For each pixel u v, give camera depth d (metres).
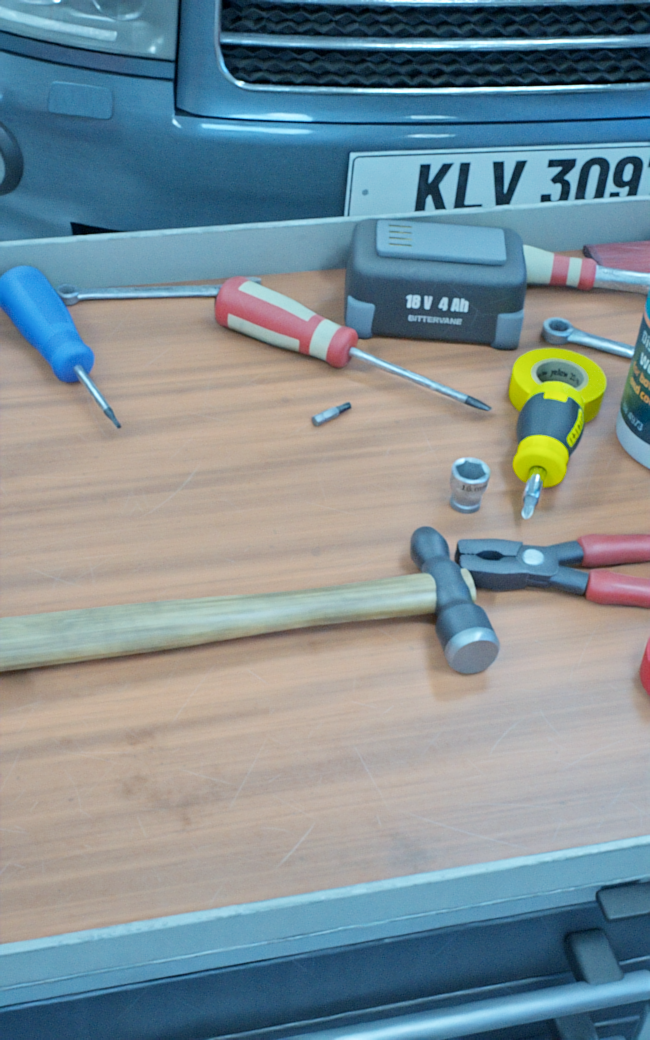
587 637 0.879
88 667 0.837
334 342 1.035
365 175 1.931
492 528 0.942
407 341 1.082
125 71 1.897
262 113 1.906
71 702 0.818
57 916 0.721
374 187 1.945
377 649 0.861
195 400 1.017
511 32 1.945
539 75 1.960
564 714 0.834
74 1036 0.785
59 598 0.874
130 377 1.030
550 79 1.957
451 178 1.957
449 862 0.758
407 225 1.078
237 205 1.969
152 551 0.908
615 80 2.151
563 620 0.888
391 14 1.890
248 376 1.040
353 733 0.815
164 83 1.899
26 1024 0.767
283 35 1.886
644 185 2.019
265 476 0.964
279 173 1.942
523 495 0.944
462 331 1.072
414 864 0.756
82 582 0.885
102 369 1.035
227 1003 0.799
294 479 0.964
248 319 1.052
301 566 0.906
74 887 0.733
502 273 1.051
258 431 0.997
